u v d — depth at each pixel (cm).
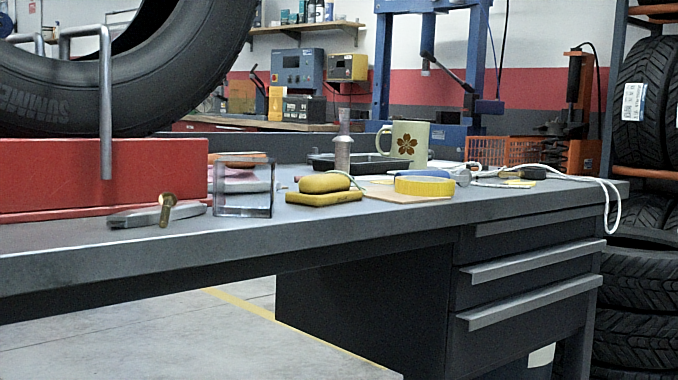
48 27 868.9
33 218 78.5
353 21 480.7
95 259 68.9
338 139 134.4
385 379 250.6
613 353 218.8
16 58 83.2
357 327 143.5
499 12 391.9
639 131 273.9
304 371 254.7
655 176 281.6
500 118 395.8
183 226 80.2
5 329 285.5
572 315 158.6
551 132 330.1
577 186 145.3
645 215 281.6
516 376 201.2
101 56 80.6
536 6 374.3
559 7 364.3
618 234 259.1
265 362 261.8
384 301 137.1
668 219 276.7
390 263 135.2
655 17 292.3
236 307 329.5
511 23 386.5
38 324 293.4
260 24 535.5
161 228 78.4
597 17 349.1
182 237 75.8
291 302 159.8
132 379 240.8
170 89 96.7
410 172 126.9
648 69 271.3
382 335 138.1
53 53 866.7
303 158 171.5
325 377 249.9
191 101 100.1
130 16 732.0
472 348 129.7
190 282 83.0
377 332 139.1
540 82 375.3
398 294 134.1
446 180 117.7
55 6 885.8
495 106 368.8
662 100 267.9
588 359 168.1
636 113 272.4
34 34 96.7
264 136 161.8
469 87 353.4
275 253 85.8
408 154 168.2
